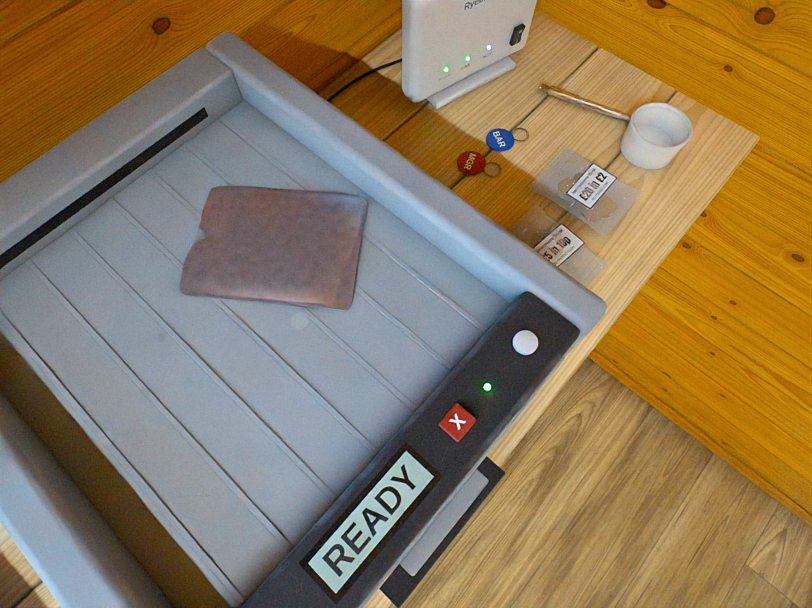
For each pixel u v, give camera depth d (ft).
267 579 0.910
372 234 1.316
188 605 0.985
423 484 0.962
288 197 1.343
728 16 1.994
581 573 4.003
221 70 1.409
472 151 2.132
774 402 3.402
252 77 1.393
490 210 2.025
